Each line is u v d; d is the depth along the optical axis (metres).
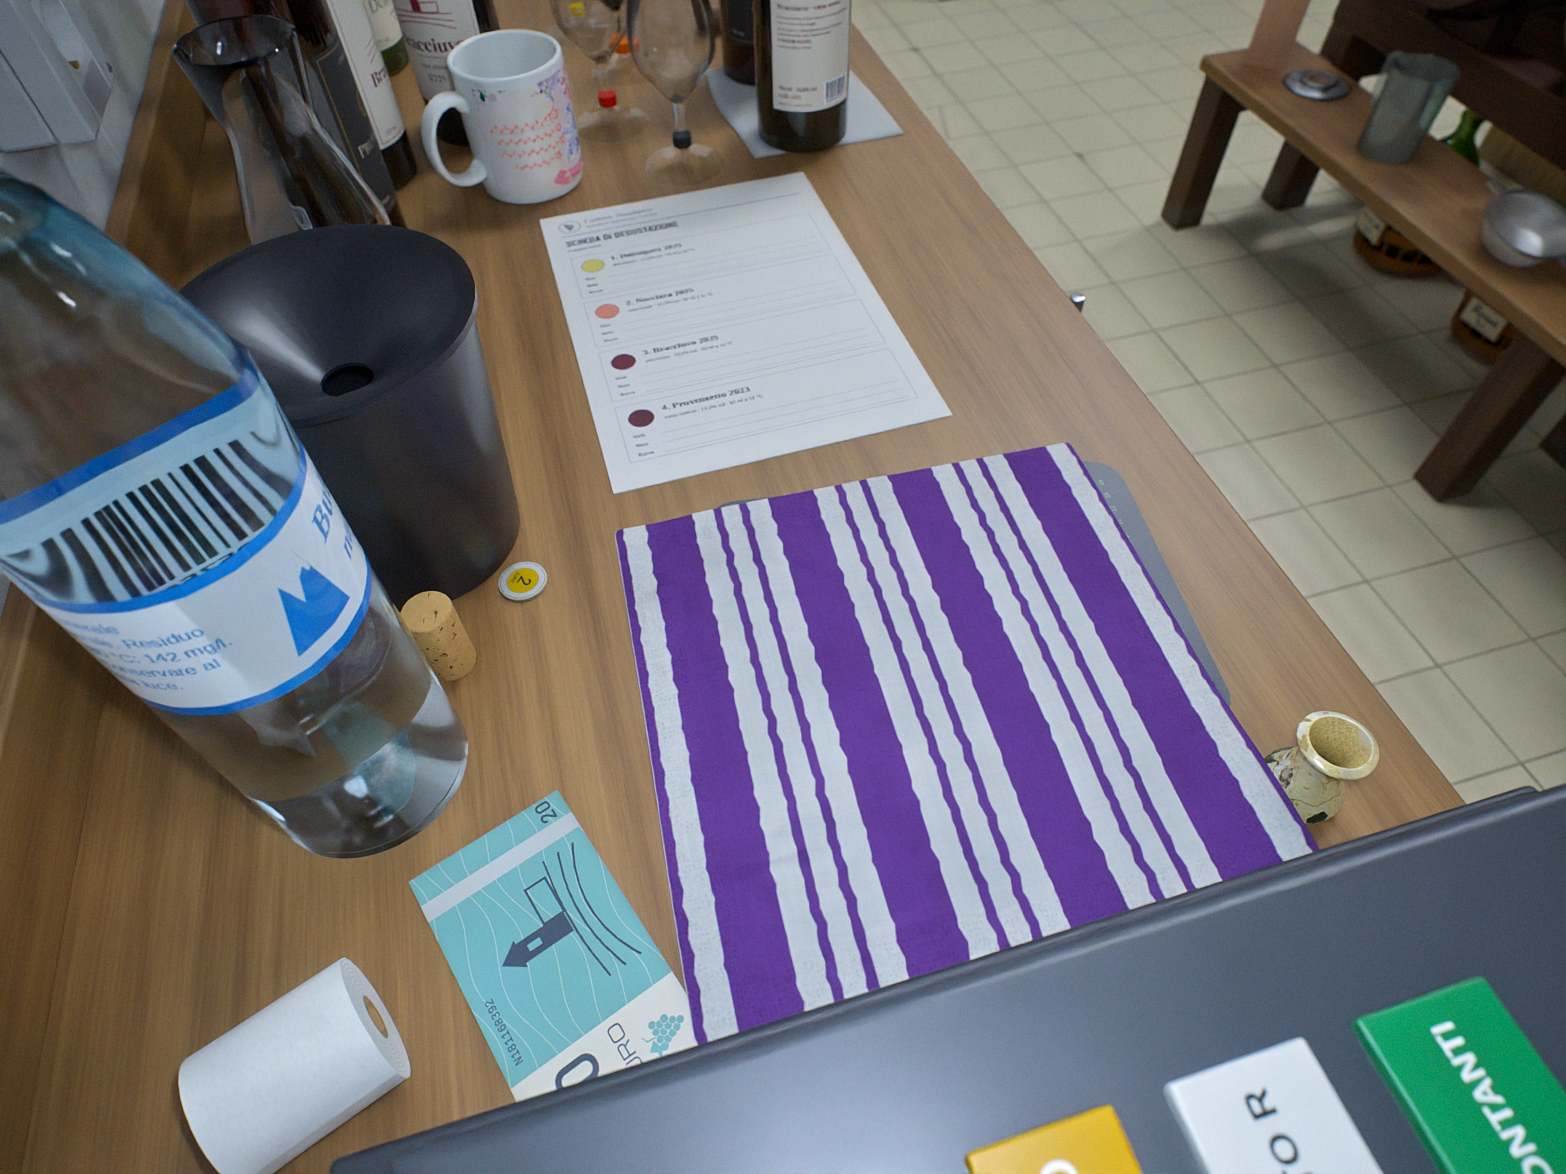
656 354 0.620
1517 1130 0.211
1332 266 2.194
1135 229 2.302
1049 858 0.408
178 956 0.392
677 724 0.452
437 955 0.390
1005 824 0.418
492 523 0.488
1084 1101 0.220
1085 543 0.511
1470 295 1.952
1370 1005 0.232
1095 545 0.510
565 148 0.719
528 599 0.500
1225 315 2.092
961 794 0.426
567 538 0.527
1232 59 2.017
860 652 0.472
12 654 0.414
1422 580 1.637
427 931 0.396
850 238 0.698
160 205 0.682
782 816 0.421
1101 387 0.593
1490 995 0.229
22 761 0.397
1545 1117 0.213
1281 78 1.961
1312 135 1.819
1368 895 0.248
